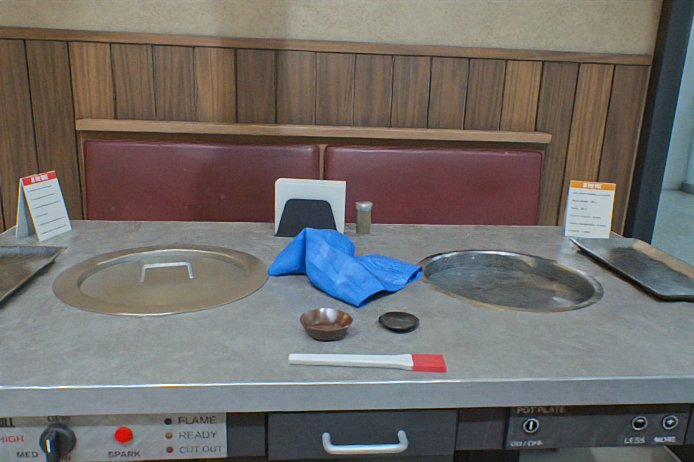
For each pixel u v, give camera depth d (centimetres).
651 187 201.0
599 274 118.3
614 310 99.9
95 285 104.7
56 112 180.4
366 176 187.7
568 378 76.4
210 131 178.6
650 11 190.5
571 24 189.2
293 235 135.8
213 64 180.9
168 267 115.3
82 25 175.6
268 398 72.8
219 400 72.3
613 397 77.7
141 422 73.4
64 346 79.8
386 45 183.7
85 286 104.1
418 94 189.3
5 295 90.8
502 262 131.0
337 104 188.0
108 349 79.4
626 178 204.3
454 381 74.7
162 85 181.1
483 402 76.0
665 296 103.6
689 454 174.7
